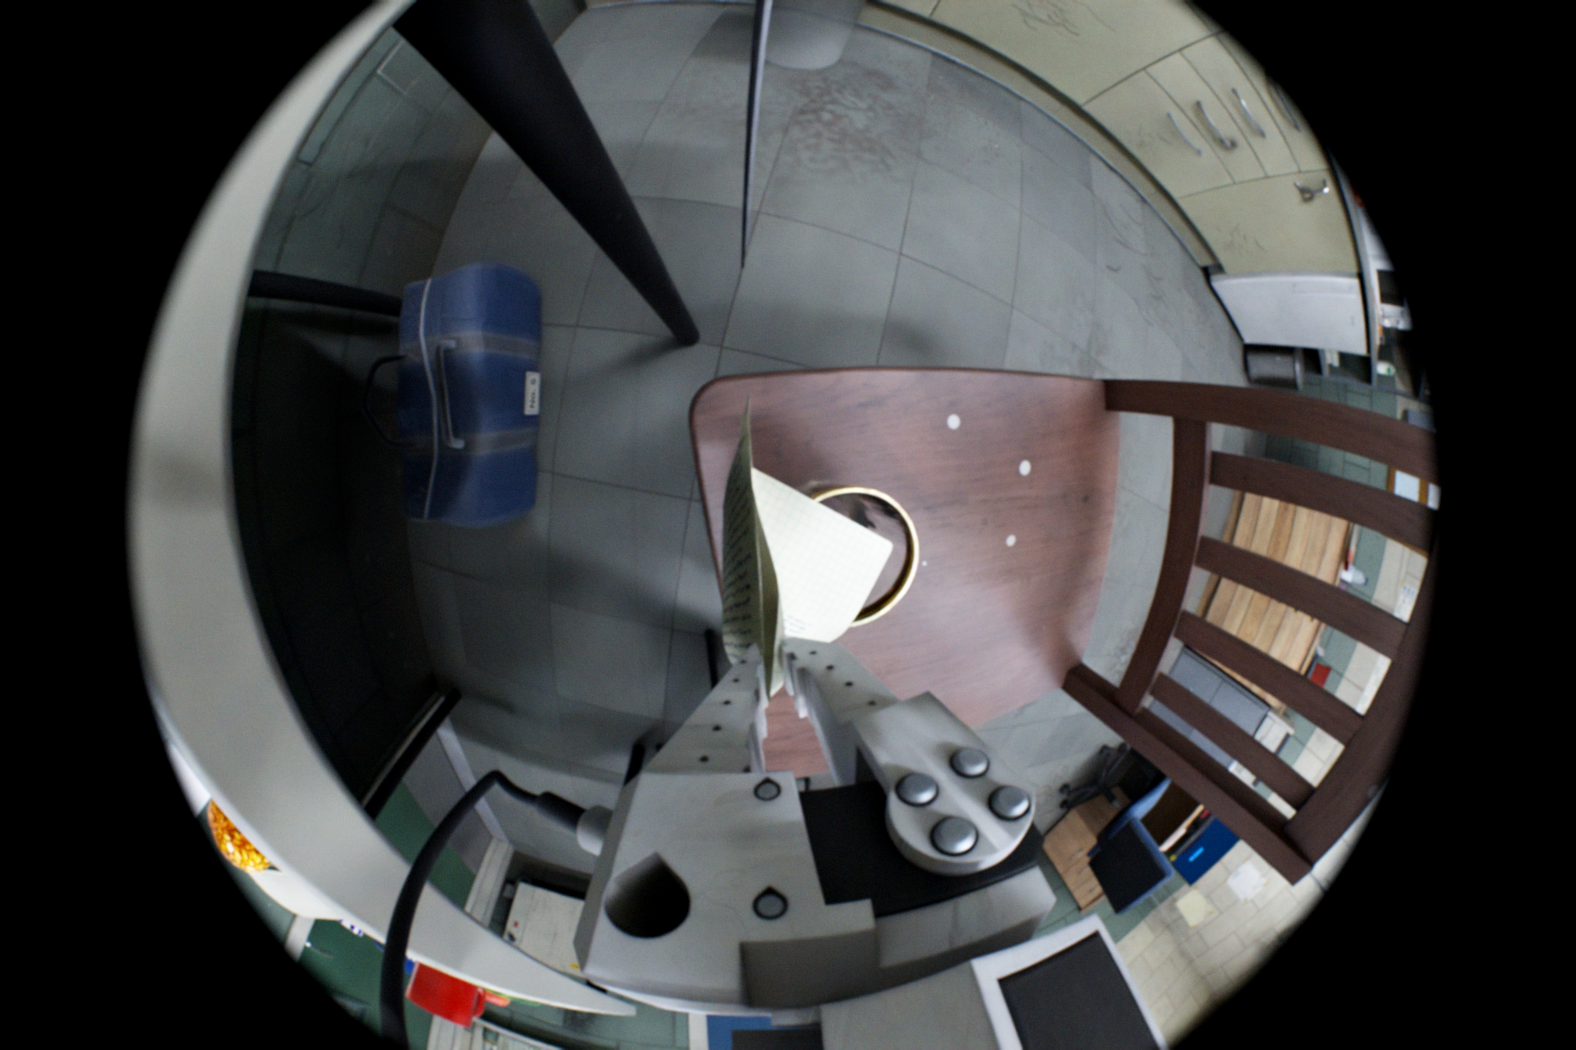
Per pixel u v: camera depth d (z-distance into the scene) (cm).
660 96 46.0
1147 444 83.3
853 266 63.8
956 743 5.0
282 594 24.6
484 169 44.2
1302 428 8.1
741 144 53.2
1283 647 54.6
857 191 58.8
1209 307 72.2
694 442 26.5
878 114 52.2
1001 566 32.3
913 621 32.6
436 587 70.6
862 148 55.4
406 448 43.2
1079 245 64.6
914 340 69.2
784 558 19.3
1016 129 53.2
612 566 74.8
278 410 20.7
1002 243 64.0
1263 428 12.0
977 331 69.7
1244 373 83.2
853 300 65.8
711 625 80.9
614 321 61.8
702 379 67.1
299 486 29.1
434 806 69.1
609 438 67.9
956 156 56.6
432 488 45.0
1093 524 32.8
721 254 60.7
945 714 5.8
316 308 22.5
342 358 33.8
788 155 55.0
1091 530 33.0
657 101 46.6
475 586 72.0
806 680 9.7
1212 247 49.8
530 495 61.0
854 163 56.6
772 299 64.4
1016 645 35.6
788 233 60.7
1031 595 33.9
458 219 47.4
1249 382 84.1
